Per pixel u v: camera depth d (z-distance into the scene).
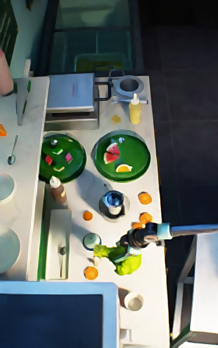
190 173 2.774
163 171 2.795
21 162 1.330
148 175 1.763
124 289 1.486
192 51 3.486
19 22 1.872
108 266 1.541
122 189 1.731
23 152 1.353
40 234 1.566
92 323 0.755
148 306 1.444
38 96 1.496
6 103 1.486
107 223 1.645
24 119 1.436
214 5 3.888
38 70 2.209
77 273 1.531
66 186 1.754
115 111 1.980
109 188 1.737
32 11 2.156
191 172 2.779
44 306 0.778
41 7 2.410
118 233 1.617
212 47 3.509
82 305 0.776
